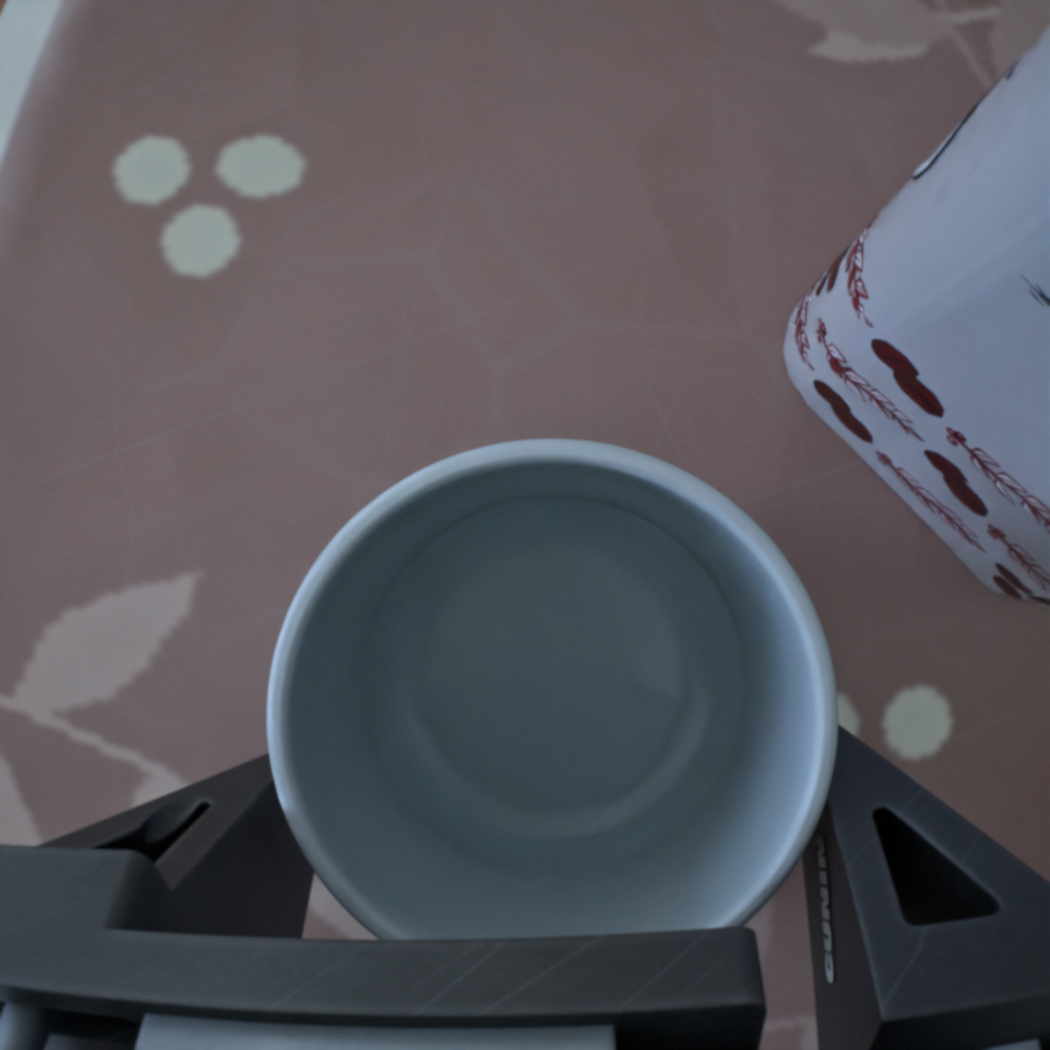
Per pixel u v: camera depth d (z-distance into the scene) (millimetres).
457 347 159
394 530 121
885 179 156
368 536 111
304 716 118
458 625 153
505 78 159
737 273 157
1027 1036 89
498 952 71
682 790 148
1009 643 154
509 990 68
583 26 159
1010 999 82
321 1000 69
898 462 143
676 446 158
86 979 71
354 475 159
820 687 106
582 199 159
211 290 159
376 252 159
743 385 157
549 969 69
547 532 152
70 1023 78
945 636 155
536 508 149
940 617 155
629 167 158
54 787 159
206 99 159
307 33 159
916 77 156
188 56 158
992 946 88
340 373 159
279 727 110
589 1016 66
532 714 152
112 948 74
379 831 129
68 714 159
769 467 157
